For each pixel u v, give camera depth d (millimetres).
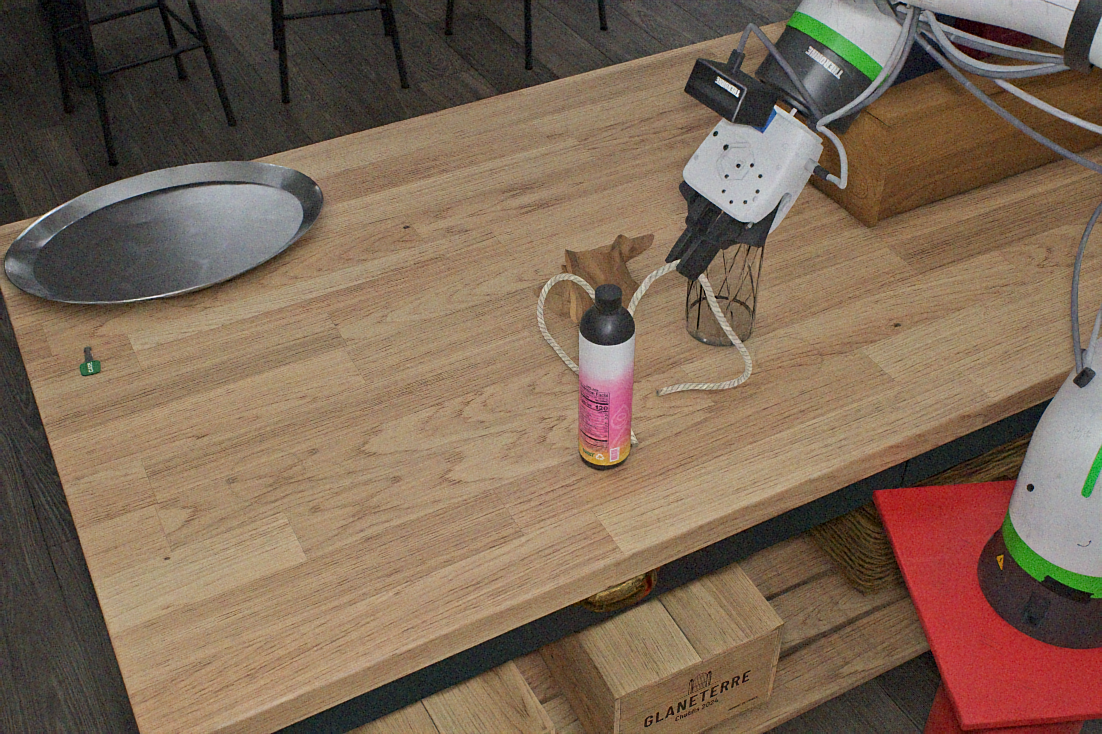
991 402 1336
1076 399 1107
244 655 1095
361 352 1405
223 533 1203
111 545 1192
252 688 1069
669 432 1303
